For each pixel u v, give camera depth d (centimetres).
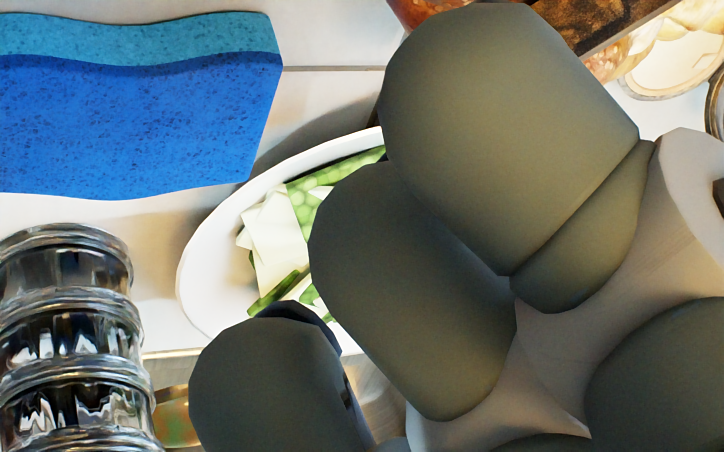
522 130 9.4
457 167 9.7
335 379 14.1
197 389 14.0
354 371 104.5
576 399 9.9
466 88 9.5
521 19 9.9
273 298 45.9
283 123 40.5
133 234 44.0
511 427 11.8
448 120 9.6
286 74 38.1
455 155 9.6
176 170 36.7
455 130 9.6
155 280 47.4
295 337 14.0
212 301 47.0
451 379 12.1
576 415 10.0
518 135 9.4
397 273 12.0
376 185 12.4
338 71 38.7
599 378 9.2
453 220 10.2
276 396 13.5
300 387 13.6
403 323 12.1
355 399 14.6
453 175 9.7
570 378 9.9
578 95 9.5
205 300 46.6
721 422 8.0
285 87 38.7
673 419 8.3
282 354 13.7
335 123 41.3
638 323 9.2
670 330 8.7
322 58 37.9
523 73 9.5
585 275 9.4
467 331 11.9
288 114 40.1
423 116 9.7
